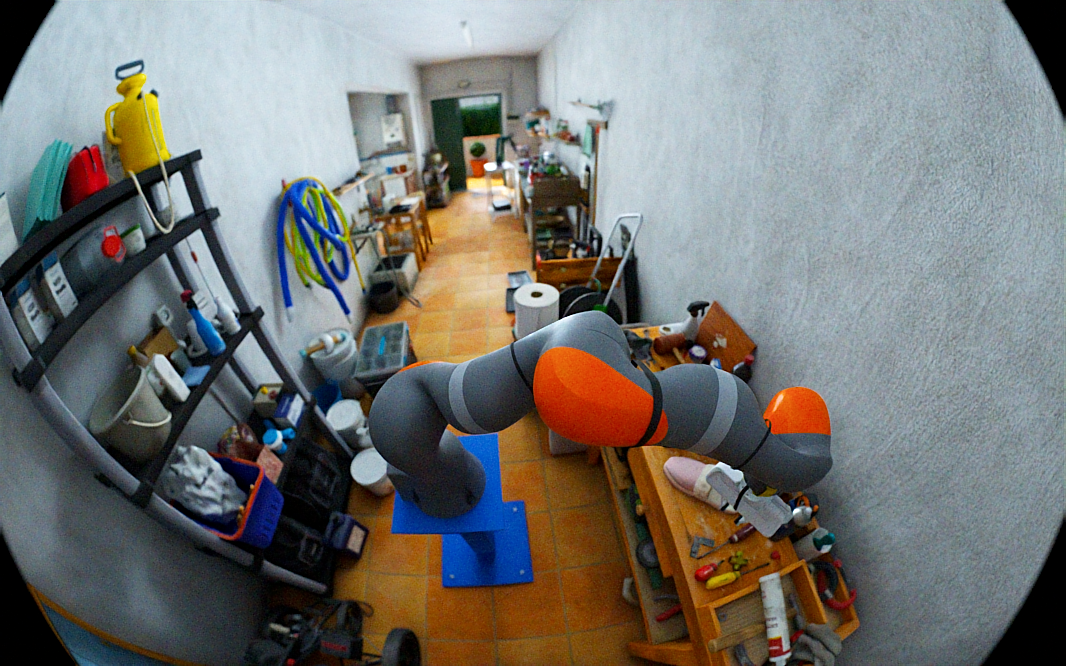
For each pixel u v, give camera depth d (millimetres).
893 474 392
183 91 676
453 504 765
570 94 3085
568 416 362
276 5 1060
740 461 375
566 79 3137
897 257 412
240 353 1259
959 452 223
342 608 896
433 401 617
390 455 568
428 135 5812
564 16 2544
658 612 780
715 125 997
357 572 1172
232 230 1209
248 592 826
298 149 1752
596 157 2371
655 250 1736
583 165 3025
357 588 1103
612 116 2039
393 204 3588
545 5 2203
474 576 1209
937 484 259
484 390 481
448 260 3888
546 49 3985
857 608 341
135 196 579
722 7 691
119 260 375
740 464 375
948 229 264
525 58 5062
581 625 1013
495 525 766
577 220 3282
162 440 479
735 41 722
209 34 675
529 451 1803
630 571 1203
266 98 1296
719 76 877
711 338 1195
